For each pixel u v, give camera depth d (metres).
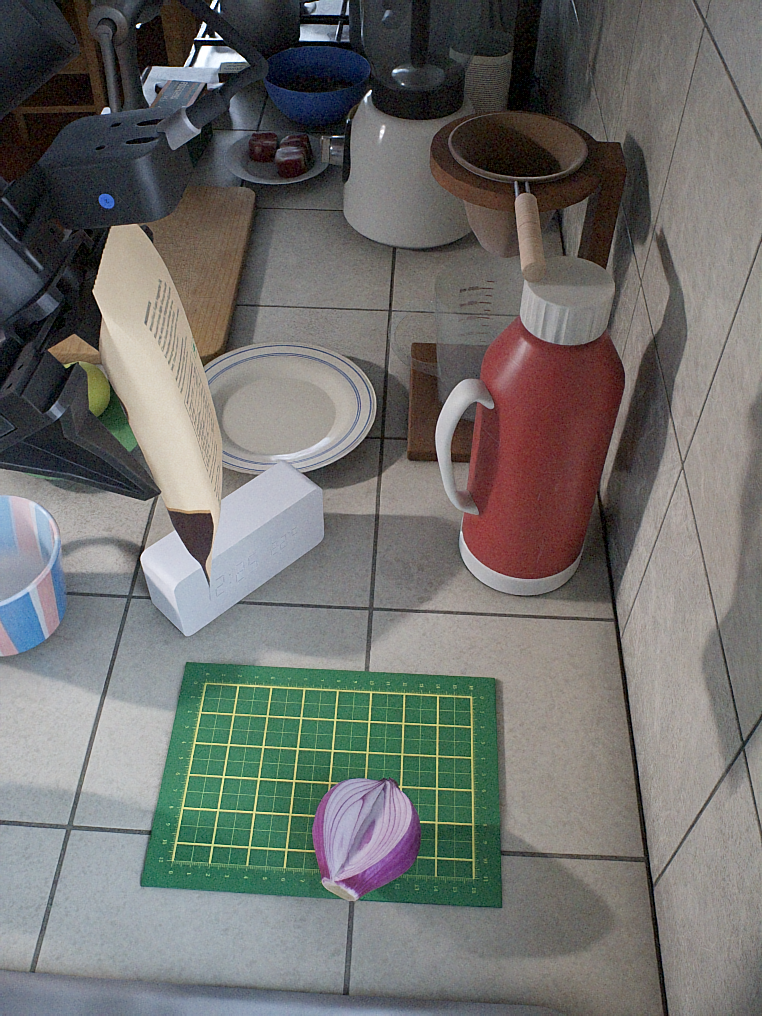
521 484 0.702
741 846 0.480
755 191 0.503
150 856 0.649
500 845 0.659
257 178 1.209
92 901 0.631
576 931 0.620
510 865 0.649
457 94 1.032
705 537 0.565
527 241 0.629
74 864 0.648
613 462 0.824
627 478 0.770
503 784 0.689
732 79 0.548
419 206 1.077
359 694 0.734
